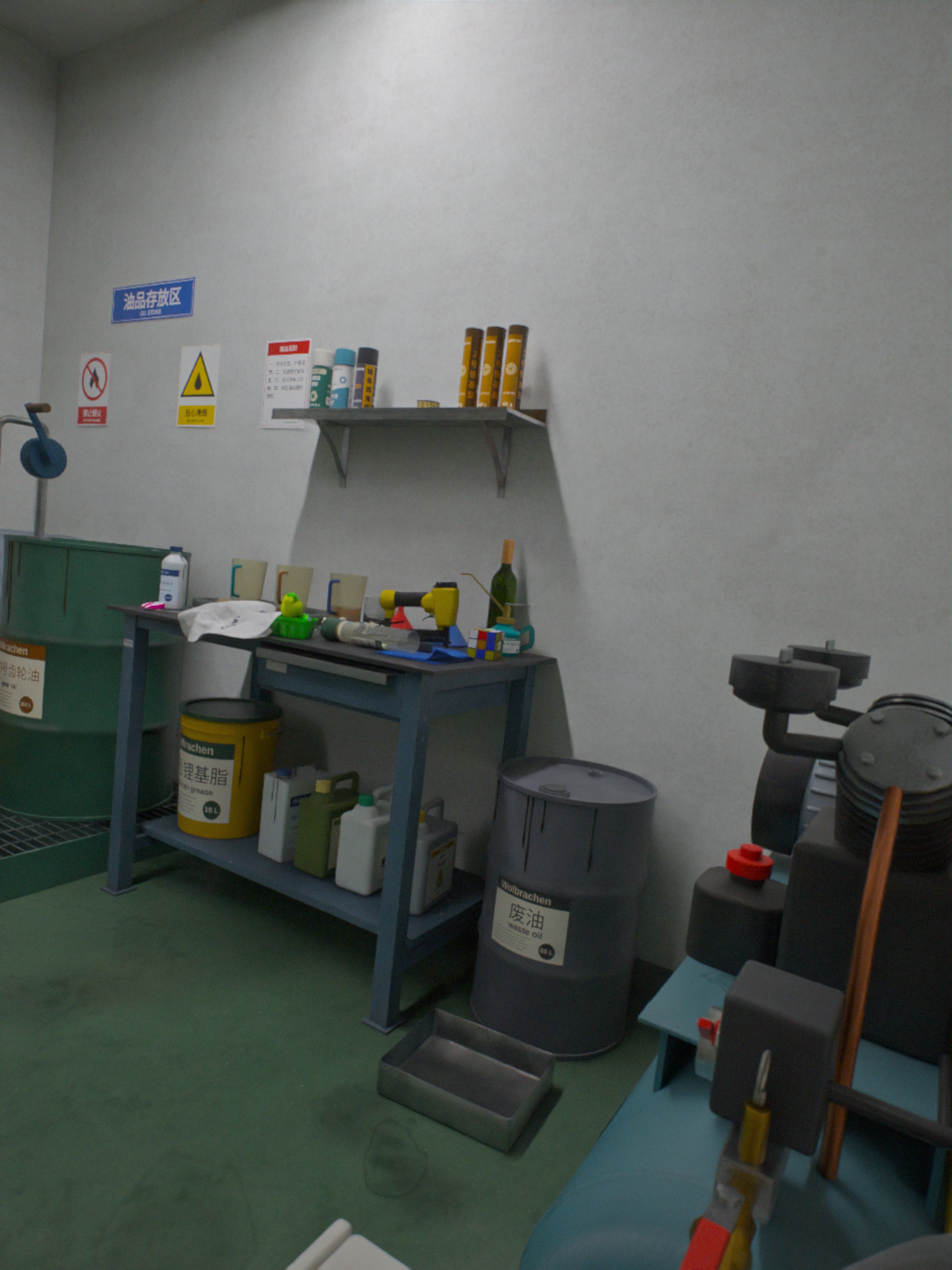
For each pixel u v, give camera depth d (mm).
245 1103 1546
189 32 2945
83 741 2517
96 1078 1570
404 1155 1458
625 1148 740
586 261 2140
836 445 1827
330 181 2604
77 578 2455
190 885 2464
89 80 3269
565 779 1955
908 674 1761
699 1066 736
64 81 3360
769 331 1898
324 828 2153
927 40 1716
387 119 2477
